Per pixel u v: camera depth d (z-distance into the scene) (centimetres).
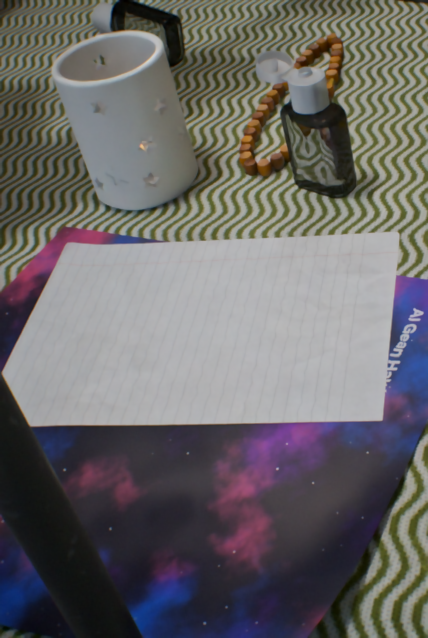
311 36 78.4
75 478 45.8
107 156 59.6
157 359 51.2
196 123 70.2
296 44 77.7
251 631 37.0
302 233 58.1
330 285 53.9
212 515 42.9
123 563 41.3
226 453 45.6
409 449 44.0
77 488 45.3
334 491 43.0
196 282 55.8
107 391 49.9
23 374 51.8
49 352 52.9
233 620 37.8
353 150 64.4
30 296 57.1
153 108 58.6
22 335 54.0
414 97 68.6
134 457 46.2
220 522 42.5
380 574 39.5
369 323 51.0
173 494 44.2
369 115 67.6
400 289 52.8
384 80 71.1
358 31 77.9
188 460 45.6
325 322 51.6
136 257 58.5
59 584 28.4
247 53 77.7
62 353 52.7
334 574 38.9
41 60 82.4
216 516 42.8
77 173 67.3
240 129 68.7
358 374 48.3
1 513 26.4
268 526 42.0
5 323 55.5
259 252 57.1
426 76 70.6
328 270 54.9
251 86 73.3
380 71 72.2
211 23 83.1
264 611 38.0
